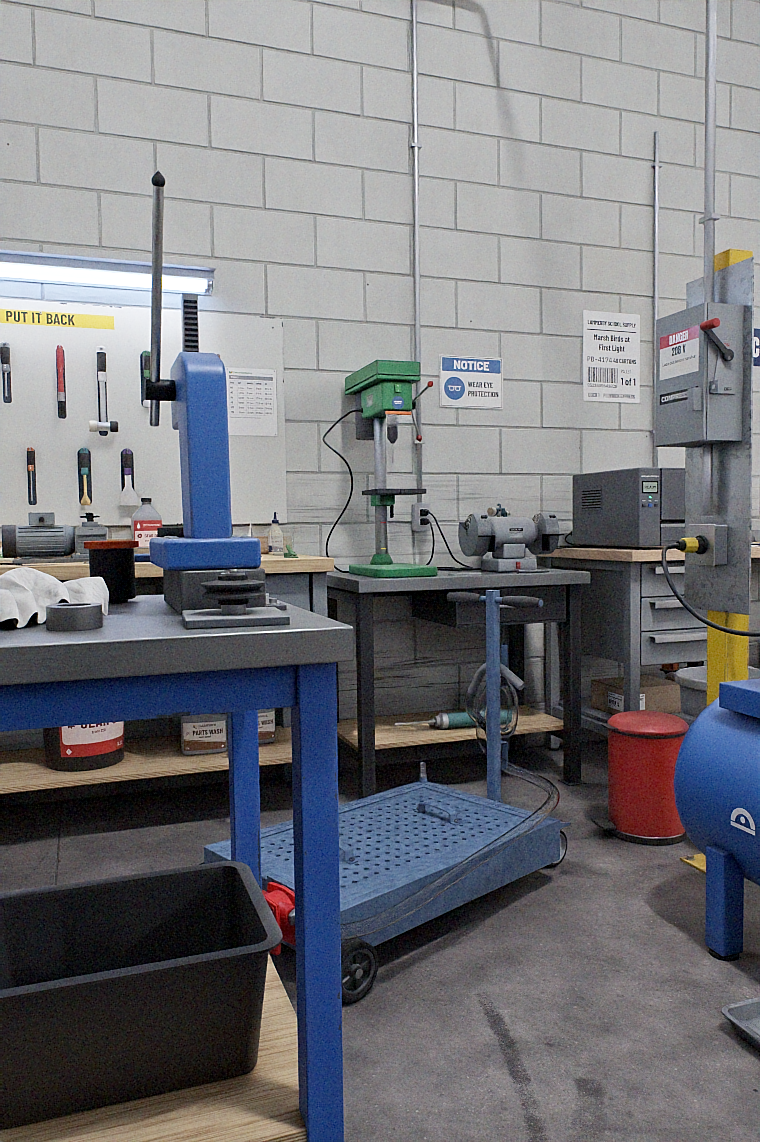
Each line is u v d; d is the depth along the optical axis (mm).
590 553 3344
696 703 2815
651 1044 1628
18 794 3086
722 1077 1529
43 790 3114
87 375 3073
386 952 1993
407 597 3554
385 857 2107
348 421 3433
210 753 2944
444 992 1819
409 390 3078
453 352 3568
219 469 1227
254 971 1195
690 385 2278
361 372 3178
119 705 1006
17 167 2984
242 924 1385
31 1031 1102
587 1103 1465
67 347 3046
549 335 3721
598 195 3761
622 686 3439
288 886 1868
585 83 3714
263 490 3307
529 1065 1570
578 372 3773
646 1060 1580
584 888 2327
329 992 1102
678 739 2623
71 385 3057
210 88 3189
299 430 3366
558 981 1857
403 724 3222
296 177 3312
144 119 3116
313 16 3304
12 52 2960
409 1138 1388
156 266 1233
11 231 2988
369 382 3103
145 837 2758
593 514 3447
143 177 3125
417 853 2130
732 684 1965
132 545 1435
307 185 3328
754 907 2198
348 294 3405
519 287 3659
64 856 2607
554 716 3729
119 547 1415
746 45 3985
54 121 3017
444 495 3587
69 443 3064
